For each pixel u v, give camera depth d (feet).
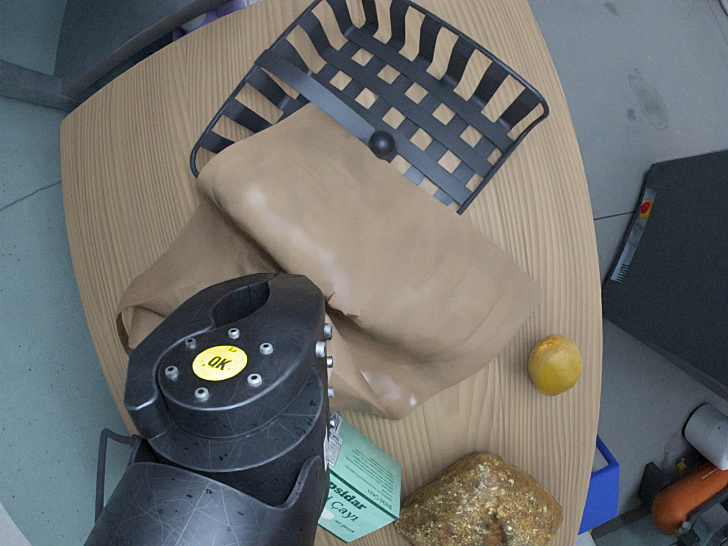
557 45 3.158
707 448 2.927
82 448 0.898
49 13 0.751
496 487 0.787
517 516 0.738
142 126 0.912
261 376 0.304
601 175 3.371
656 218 2.809
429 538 0.791
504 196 0.842
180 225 0.947
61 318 0.982
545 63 0.764
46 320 0.900
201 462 0.244
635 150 3.249
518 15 0.745
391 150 0.714
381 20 0.794
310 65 0.836
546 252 0.851
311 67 0.836
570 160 0.803
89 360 1.089
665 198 2.718
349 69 0.820
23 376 0.728
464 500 0.793
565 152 0.802
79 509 0.744
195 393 0.263
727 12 2.260
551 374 0.764
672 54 2.863
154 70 0.877
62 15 0.842
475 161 0.828
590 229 0.826
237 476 0.246
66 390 0.919
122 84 0.895
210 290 0.476
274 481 0.271
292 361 0.330
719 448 2.665
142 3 0.774
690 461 3.768
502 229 0.855
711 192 1.981
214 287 0.491
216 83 0.867
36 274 0.880
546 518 0.754
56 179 1.007
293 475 0.288
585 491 0.955
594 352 0.876
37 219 0.901
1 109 0.645
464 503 0.788
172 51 0.861
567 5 3.013
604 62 3.101
